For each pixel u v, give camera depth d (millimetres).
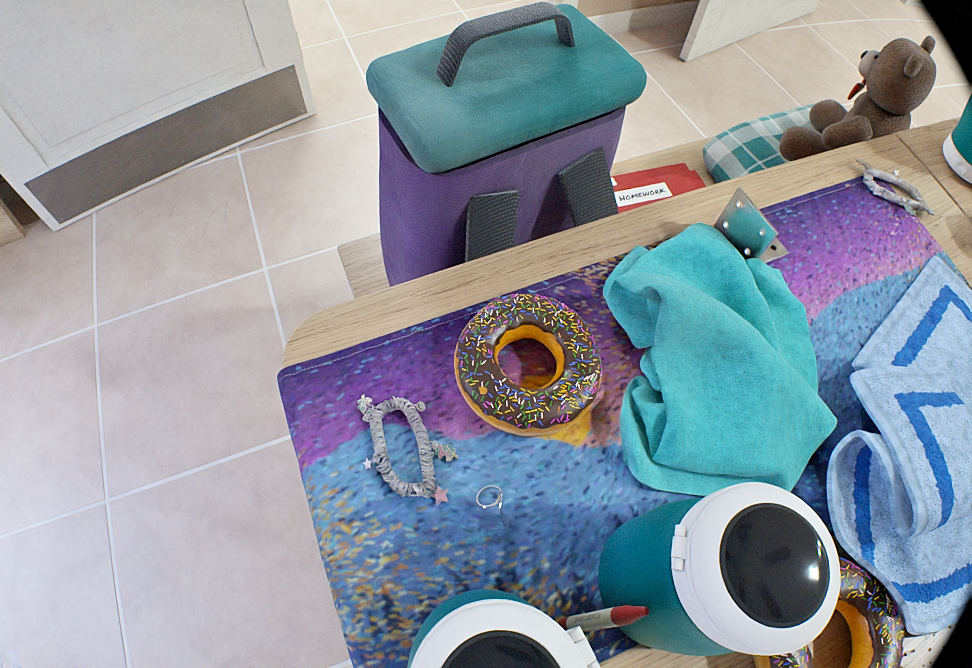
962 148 450
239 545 1017
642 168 863
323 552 317
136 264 1349
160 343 1235
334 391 366
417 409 359
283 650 927
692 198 450
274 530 1031
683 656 286
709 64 1743
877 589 271
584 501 329
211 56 1279
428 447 338
